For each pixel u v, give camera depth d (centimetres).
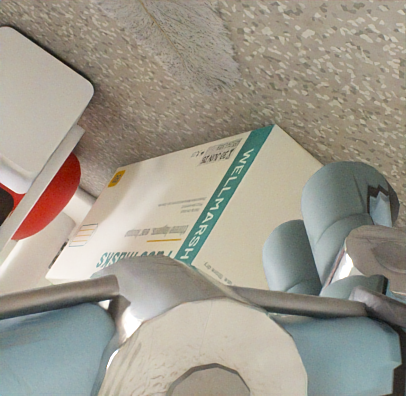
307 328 7.5
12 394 6.2
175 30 32.6
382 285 11.5
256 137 36.6
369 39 27.1
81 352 6.4
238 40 31.5
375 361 7.4
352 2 26.0
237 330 6.5
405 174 33.7
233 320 6.5
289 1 27.7
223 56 33.1
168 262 7.8
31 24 40.5
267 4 28.5
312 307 7.7
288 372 6.7
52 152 41.0
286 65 31.3
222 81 35.1
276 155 35.7
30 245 66.3
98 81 42.2
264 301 7.5
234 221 34.5
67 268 47.1
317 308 7.7
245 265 34.6
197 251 33.7
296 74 31.5
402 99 29.1
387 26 26.1
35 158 40.7
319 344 7.3
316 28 28.2
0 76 40.9
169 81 37.8
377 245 12.2
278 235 16.3
